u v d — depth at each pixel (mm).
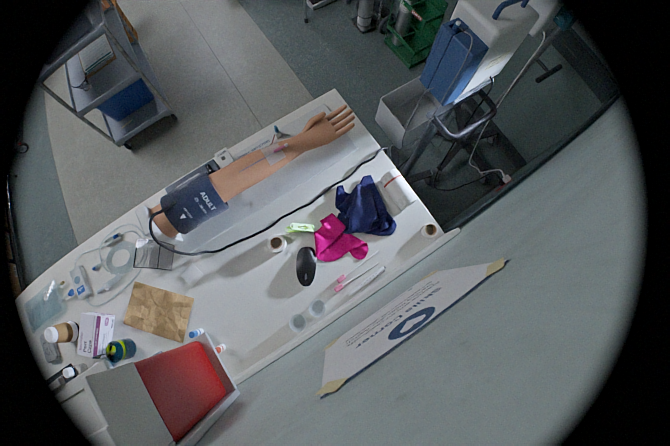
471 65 638
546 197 395
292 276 803
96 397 240
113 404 256
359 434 142
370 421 149
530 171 882
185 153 1895
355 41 2112
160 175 1858
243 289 795
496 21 578
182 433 326
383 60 2067
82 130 1958
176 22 2196
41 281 797
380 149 879
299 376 364
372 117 1949
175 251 716
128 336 762
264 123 1943
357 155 890
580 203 252
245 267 809
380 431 133
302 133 803
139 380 315
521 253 249
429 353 186
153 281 800
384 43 2107
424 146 1208
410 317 297
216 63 2074
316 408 218
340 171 877
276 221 833
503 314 167
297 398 274
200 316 777
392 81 2020
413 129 1041
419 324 256
